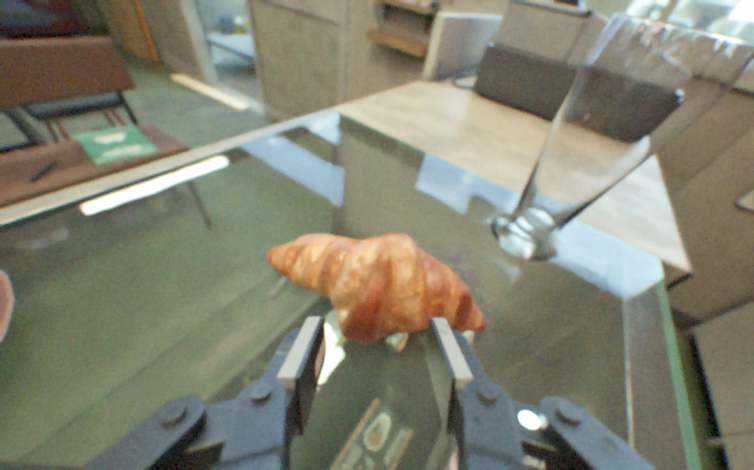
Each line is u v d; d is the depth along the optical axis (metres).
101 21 3.103
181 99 2.320
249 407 0.065
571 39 0.468
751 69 0.849
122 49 2.956
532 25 0.486
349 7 1.435
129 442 0.056
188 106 2.249
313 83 1.883
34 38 2.784
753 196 0.958
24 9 1.934
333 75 1.751
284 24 1.750
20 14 1.823
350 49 1.564
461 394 0.076
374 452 0.485
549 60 0.501
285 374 0.077
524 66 0.520
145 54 2.781
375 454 0.483
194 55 2.484
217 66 3.042
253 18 1.870
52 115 1.205
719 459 0.961
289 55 1.868
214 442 0.061
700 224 1.103
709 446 0.991
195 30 2.351
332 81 1.782
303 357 0.084
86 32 2.777
